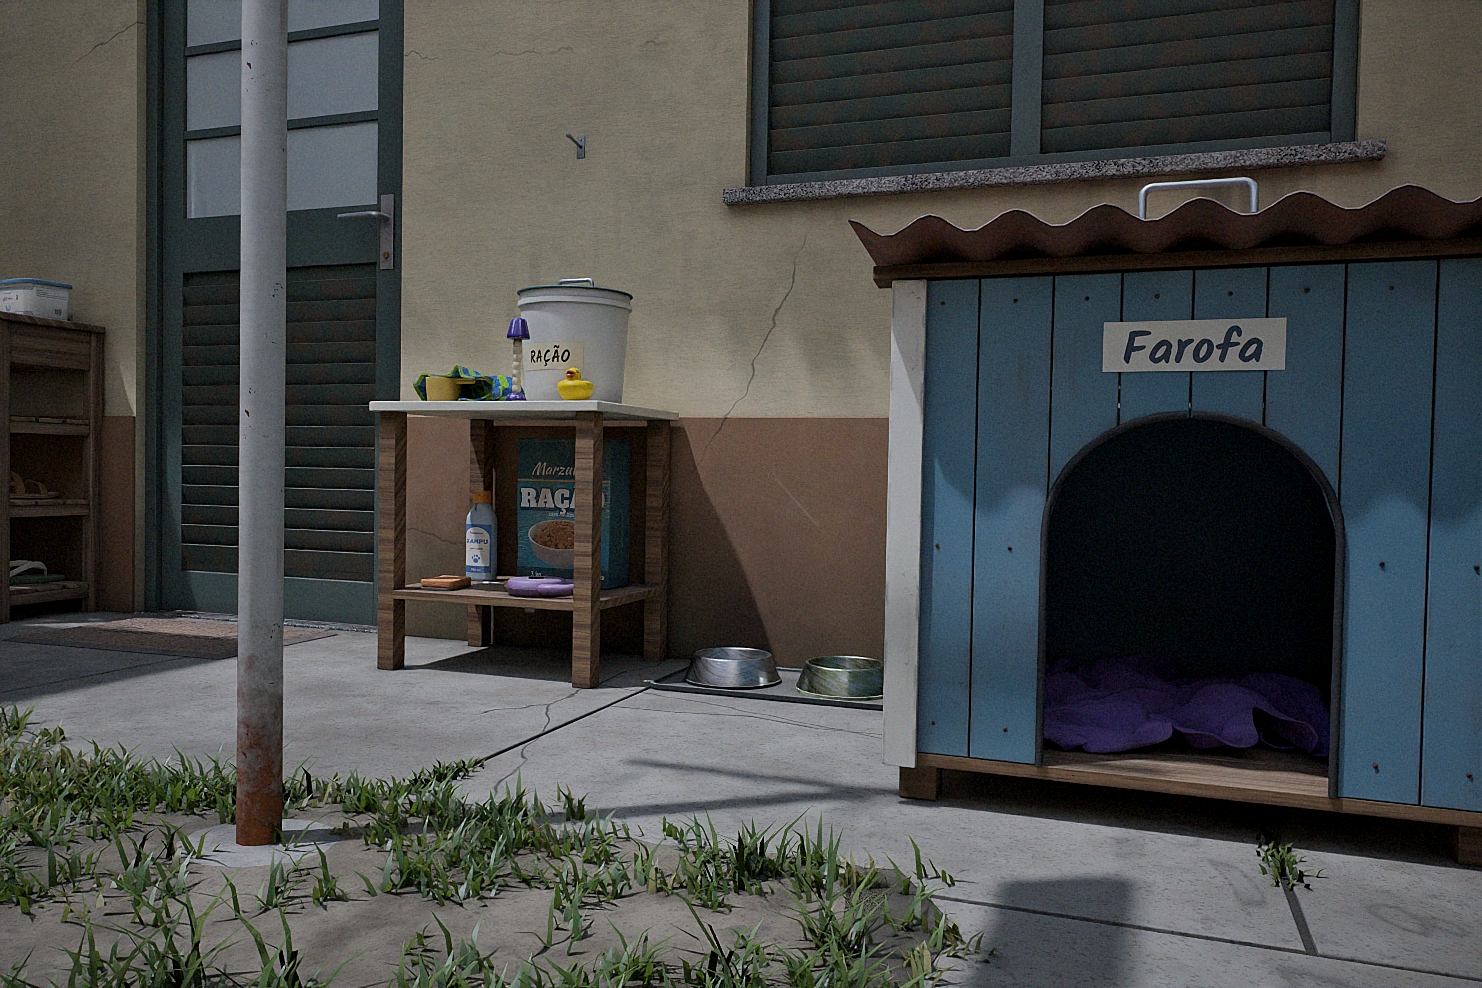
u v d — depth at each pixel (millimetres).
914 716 1407
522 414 2297
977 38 2309
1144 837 1317
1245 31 2135
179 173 3036
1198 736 1421
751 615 2424
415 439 2717
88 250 3092
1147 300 1314
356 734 1740
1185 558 1995
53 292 2956
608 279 2542
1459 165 1964
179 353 3048
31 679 2125
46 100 3136
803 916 1010
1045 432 1357
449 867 1169
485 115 2646
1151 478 2012
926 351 1405
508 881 1135
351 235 2844
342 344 2860
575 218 2568
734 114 2430
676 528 2482
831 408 2366
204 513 3037
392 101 2793
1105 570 2042
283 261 1224
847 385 2353
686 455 2471
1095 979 942
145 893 1088
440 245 2696
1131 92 2206
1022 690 1372
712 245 2453
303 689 2076
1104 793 1496
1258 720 1493
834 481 2354
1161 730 1417
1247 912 1096
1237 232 1238
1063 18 2243
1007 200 2233
